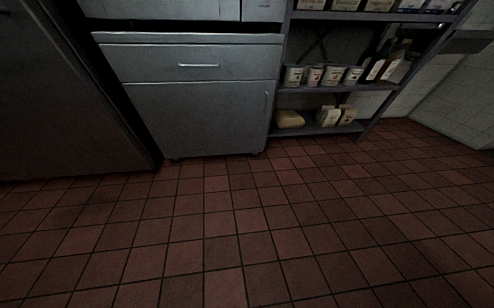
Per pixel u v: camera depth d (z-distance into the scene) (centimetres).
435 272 67.3
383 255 72.0
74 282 62.9
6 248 71.9
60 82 52.7
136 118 84.6
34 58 46.9
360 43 115.7
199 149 103.0
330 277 65.4
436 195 98.0
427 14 73.1
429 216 87.1
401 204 92.7
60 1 48.3
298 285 63.3
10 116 59.4
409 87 151.2
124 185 100.3
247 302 59.2
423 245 75.5
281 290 62.0
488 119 126.8
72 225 80.3
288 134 123.4
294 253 72.1
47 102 57.1
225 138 98.2
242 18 57.0
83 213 85.4
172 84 68.9
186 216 85.0
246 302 59.2
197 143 98.5
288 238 77.1
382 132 154.7
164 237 76.6
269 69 69.1
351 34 110.4
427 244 75.9
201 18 55.6
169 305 58.3
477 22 114.5
